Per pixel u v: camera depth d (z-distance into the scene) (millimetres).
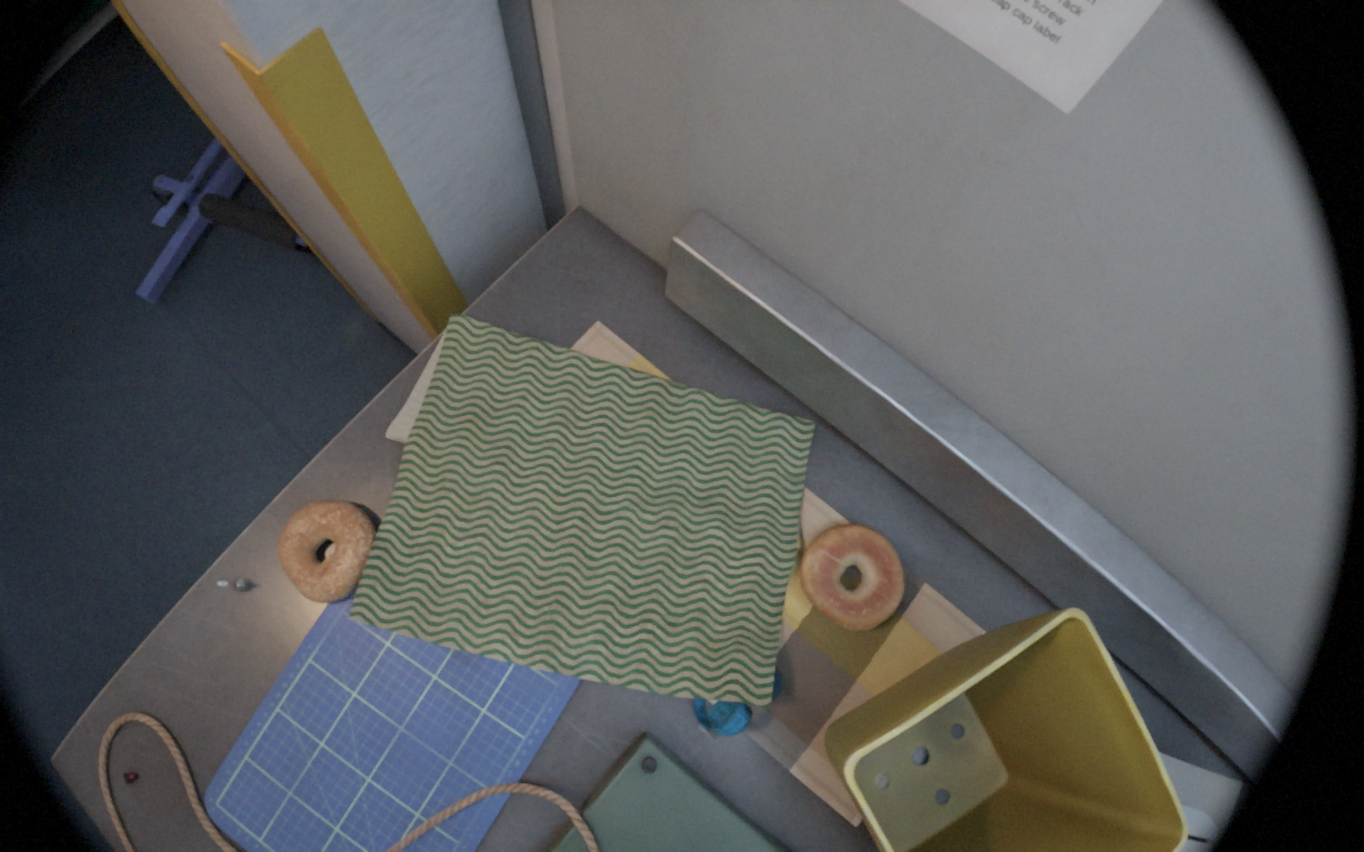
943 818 474
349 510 516
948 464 450
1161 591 406
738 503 546
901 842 468
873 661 513
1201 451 315
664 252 590
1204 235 231
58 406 1427
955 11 237
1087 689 384
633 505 534
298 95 404
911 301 403
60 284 1528
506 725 490
